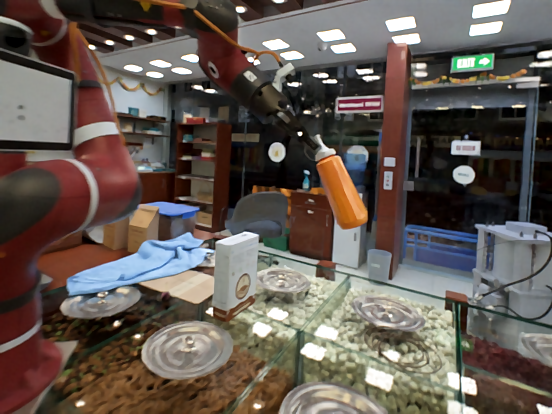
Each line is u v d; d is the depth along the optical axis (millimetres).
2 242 434
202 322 739
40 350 543
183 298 850
